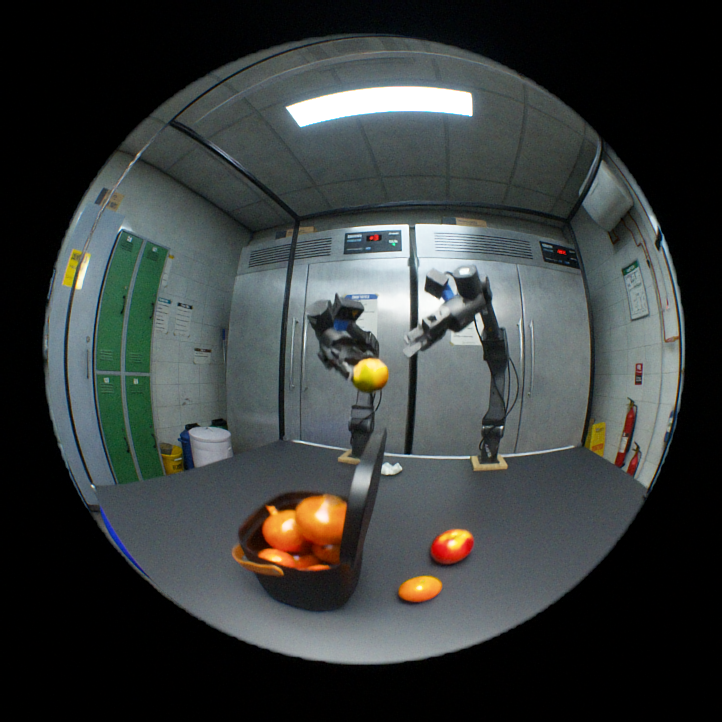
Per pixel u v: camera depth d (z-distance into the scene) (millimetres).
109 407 776
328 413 1602
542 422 1281
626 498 144
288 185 1982
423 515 499
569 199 1395
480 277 591
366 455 223
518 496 501
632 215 454
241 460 769
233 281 2660
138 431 1009
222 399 2531
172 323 1814
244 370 1772
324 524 229
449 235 1509
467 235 1484
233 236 2521
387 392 1530
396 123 1165
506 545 299
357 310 617
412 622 134
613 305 1235
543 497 445
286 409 1671
